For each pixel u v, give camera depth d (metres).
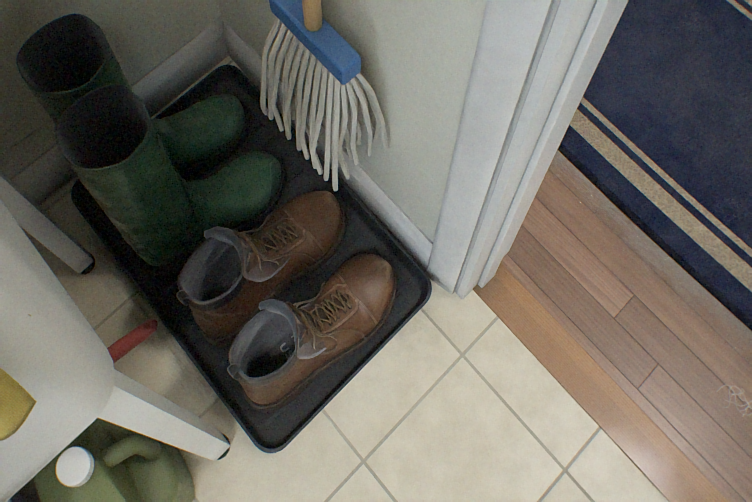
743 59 1.333
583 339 1.142
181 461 1.034
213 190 1.132
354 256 1.152
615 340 1.142
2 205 0.605
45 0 0.973
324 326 1.030
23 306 0.394
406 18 0.756
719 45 1.344
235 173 1.172
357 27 0.863
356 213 1.213
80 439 0.858
